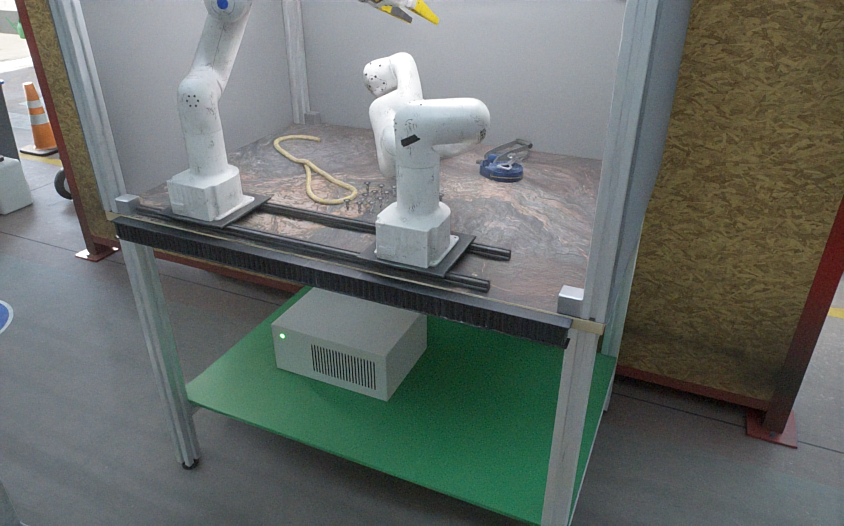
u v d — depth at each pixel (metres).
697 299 1.875
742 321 1.848
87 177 2.796
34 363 2.310
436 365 1.905
